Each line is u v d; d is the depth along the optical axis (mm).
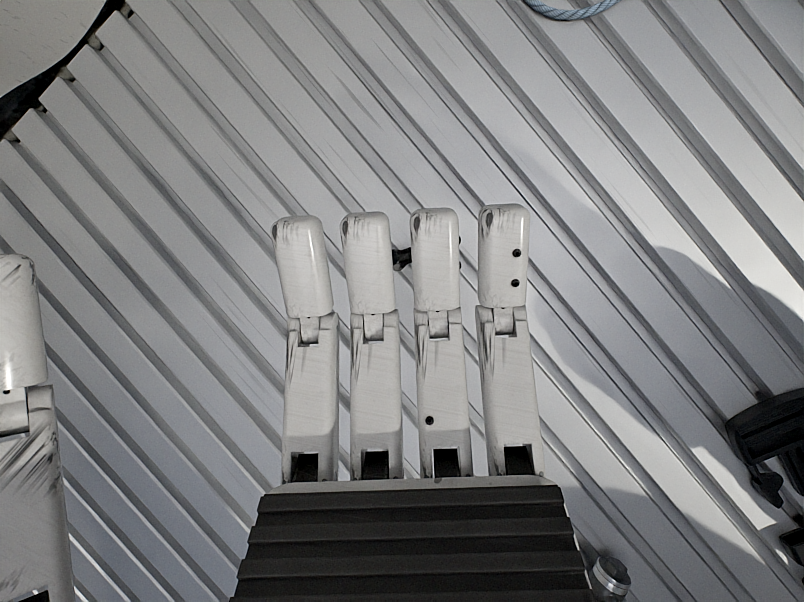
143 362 320
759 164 262
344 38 277
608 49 263
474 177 279
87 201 308
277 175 292
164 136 297
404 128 291
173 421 323
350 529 93
